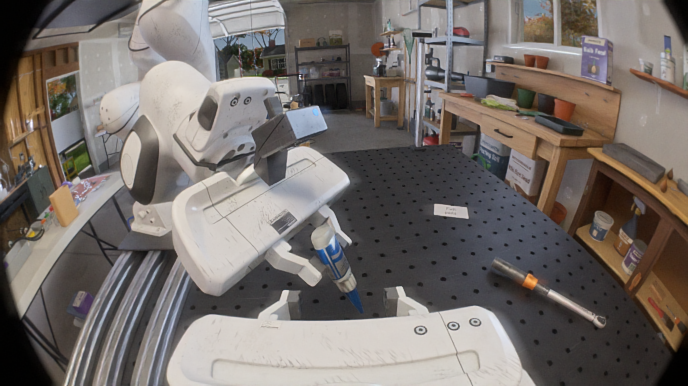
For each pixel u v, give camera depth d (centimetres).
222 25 443.6
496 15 161.4
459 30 185.4
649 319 47.9
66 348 56.2
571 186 125.0
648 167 50.1
